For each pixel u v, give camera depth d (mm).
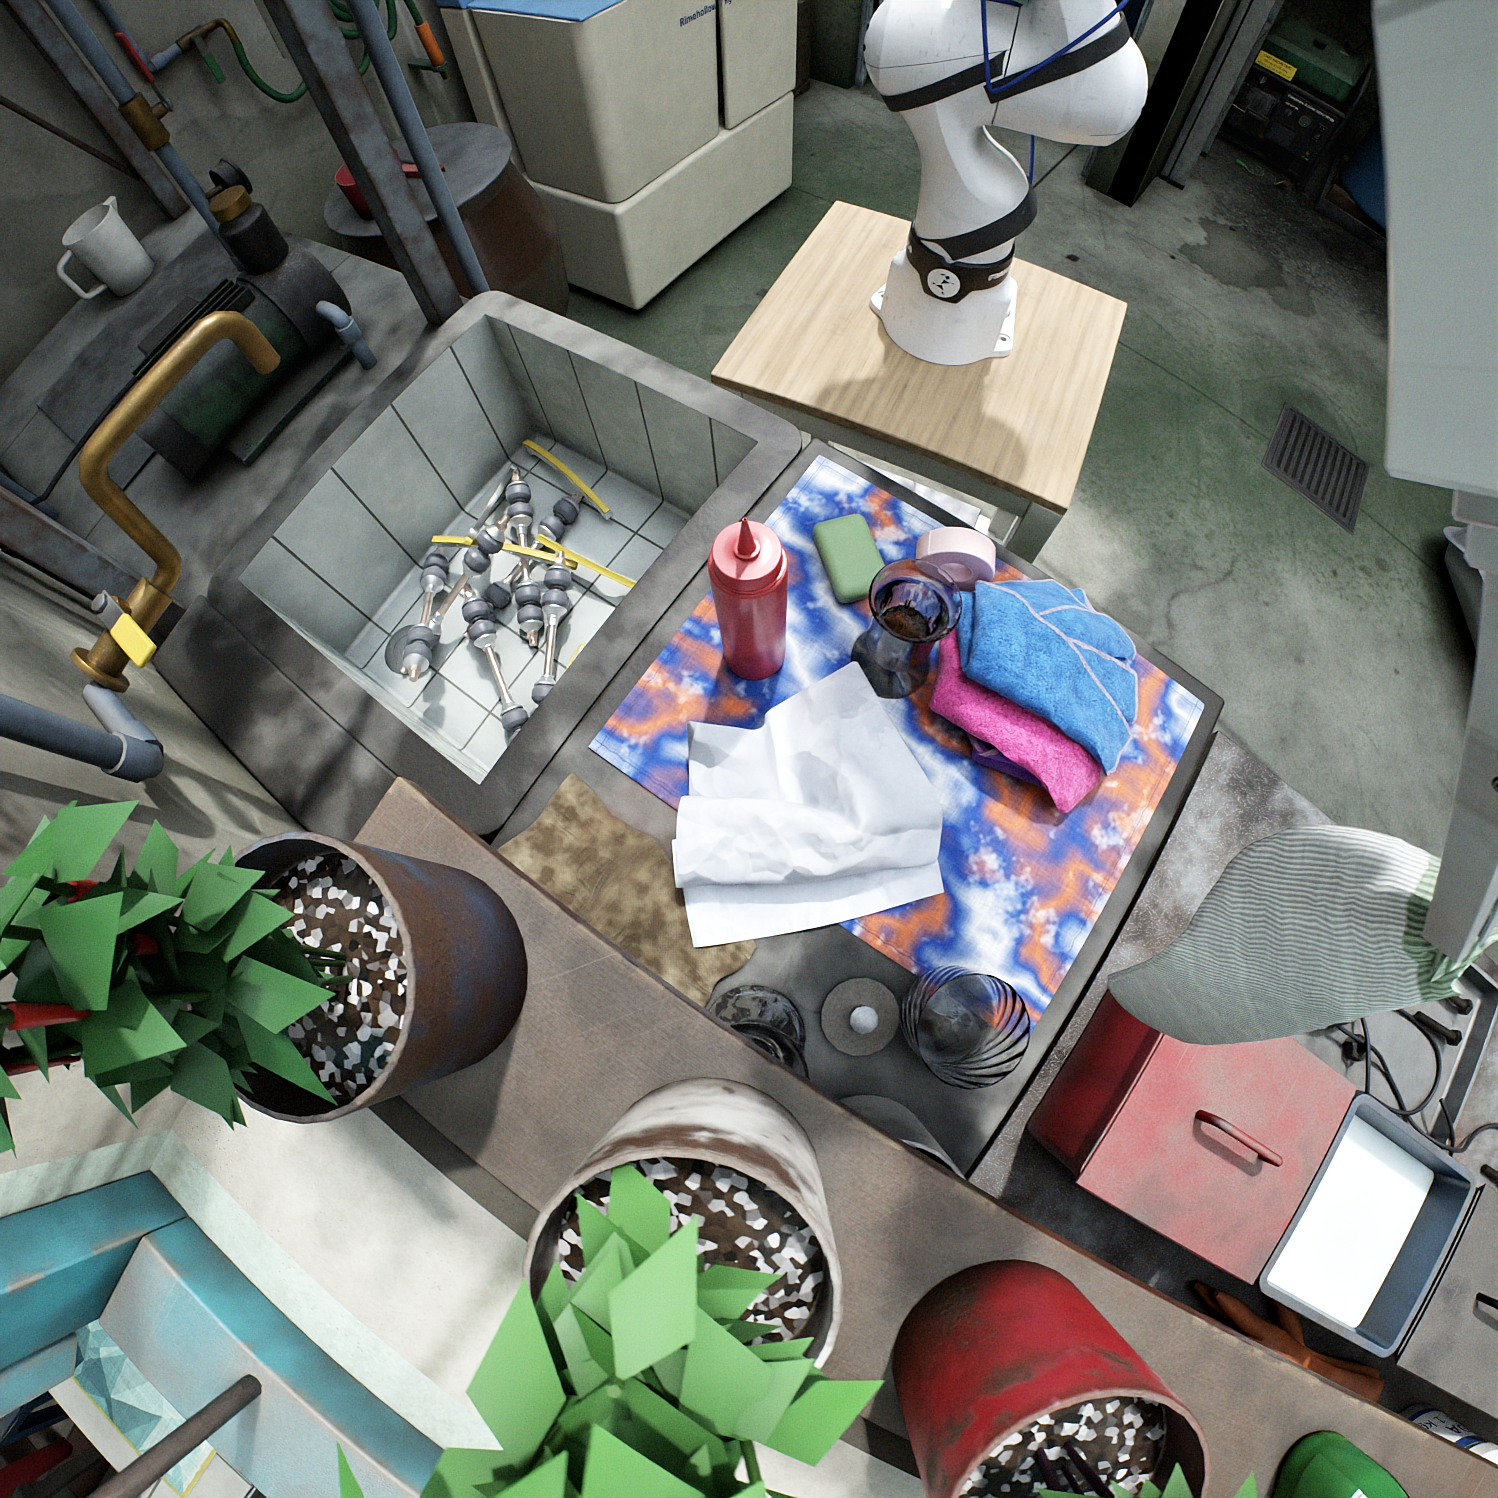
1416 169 59
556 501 900
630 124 1169
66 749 284
